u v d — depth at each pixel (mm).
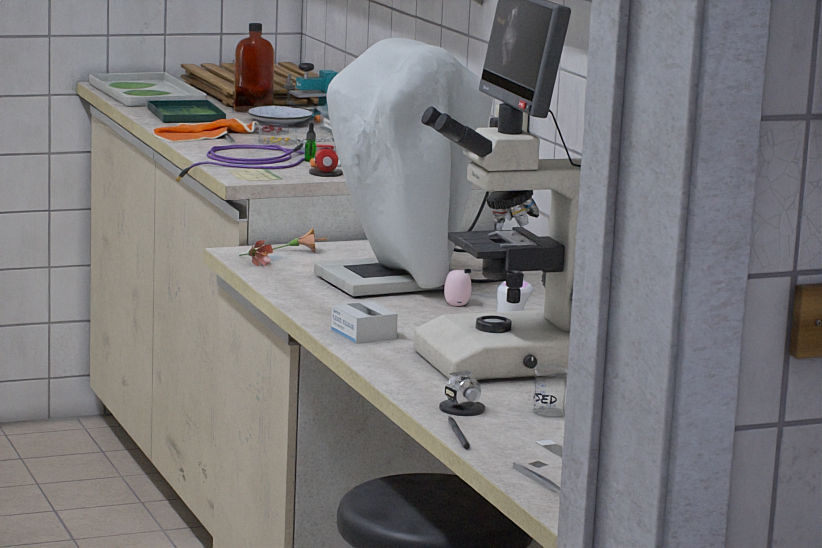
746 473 2027
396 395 3336
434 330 3532
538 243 3441
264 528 4054
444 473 4039
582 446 2109
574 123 4119
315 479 3938
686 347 1948
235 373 4175
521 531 3425
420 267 3883
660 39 1942
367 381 3405
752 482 2032
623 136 2019
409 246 3870
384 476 3625
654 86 1957
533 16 3351
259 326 4016
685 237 1934
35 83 5335
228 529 4277
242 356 4126
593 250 2063
